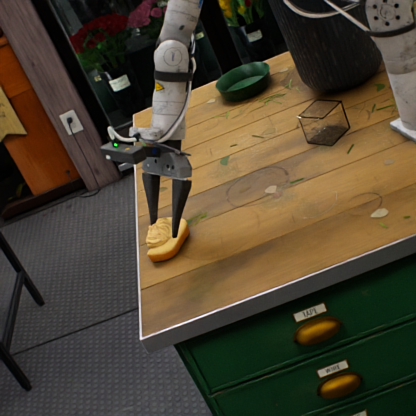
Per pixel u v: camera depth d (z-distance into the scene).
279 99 2.093
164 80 1.570
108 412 2.692
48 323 3.300
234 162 1.894
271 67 2.300
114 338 3.041
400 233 1.417
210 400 1.583
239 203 1.726
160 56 1.555
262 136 1.951
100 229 3.816
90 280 3.458
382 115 1.805
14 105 4.002
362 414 1.650
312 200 1.622
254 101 2.144
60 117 3.975
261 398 1.598
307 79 1.986
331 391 1.578
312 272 1.425
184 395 2.620
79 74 3.841
